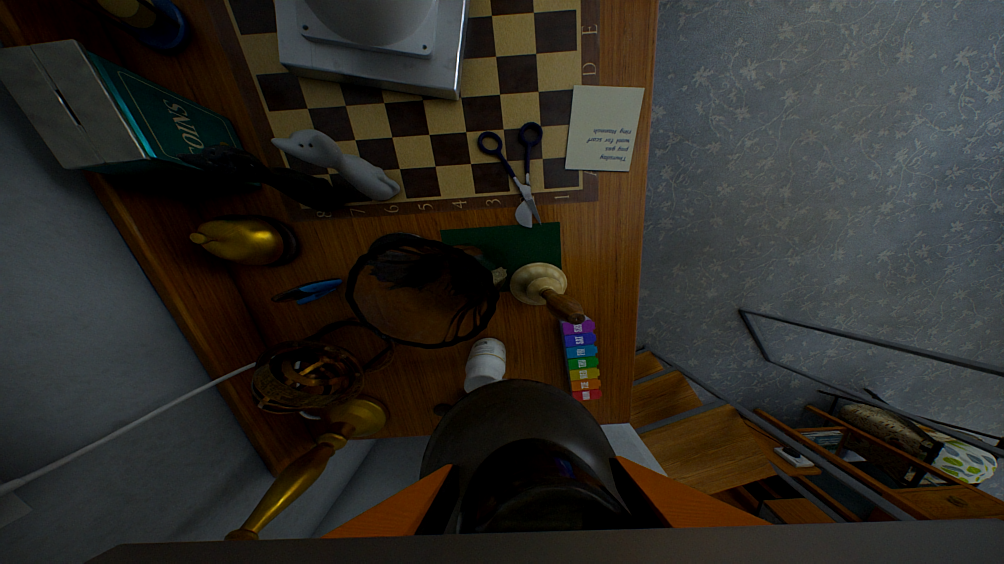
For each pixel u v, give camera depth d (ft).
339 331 1.041
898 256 3.400
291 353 0.720
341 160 0.595
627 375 1.136
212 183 0.754
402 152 0.822
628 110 0.787
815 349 3.884
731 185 3.068
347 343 1.061
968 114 2.848
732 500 3.682
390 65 0.700
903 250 3.373
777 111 2.813
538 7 0.706
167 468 0.760
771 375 4.039
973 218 3.242
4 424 0.530
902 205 3.175
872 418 3.607
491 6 0.703
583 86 0.764
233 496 0.919
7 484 0.465
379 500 1.372
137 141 0.561
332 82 0.757
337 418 1.070
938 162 3.013
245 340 0.972
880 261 3.420
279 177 0.655
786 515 2.927
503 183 0.858
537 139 0.800
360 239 0.916
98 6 0.693
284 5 0.655
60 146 0.557
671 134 2.875
